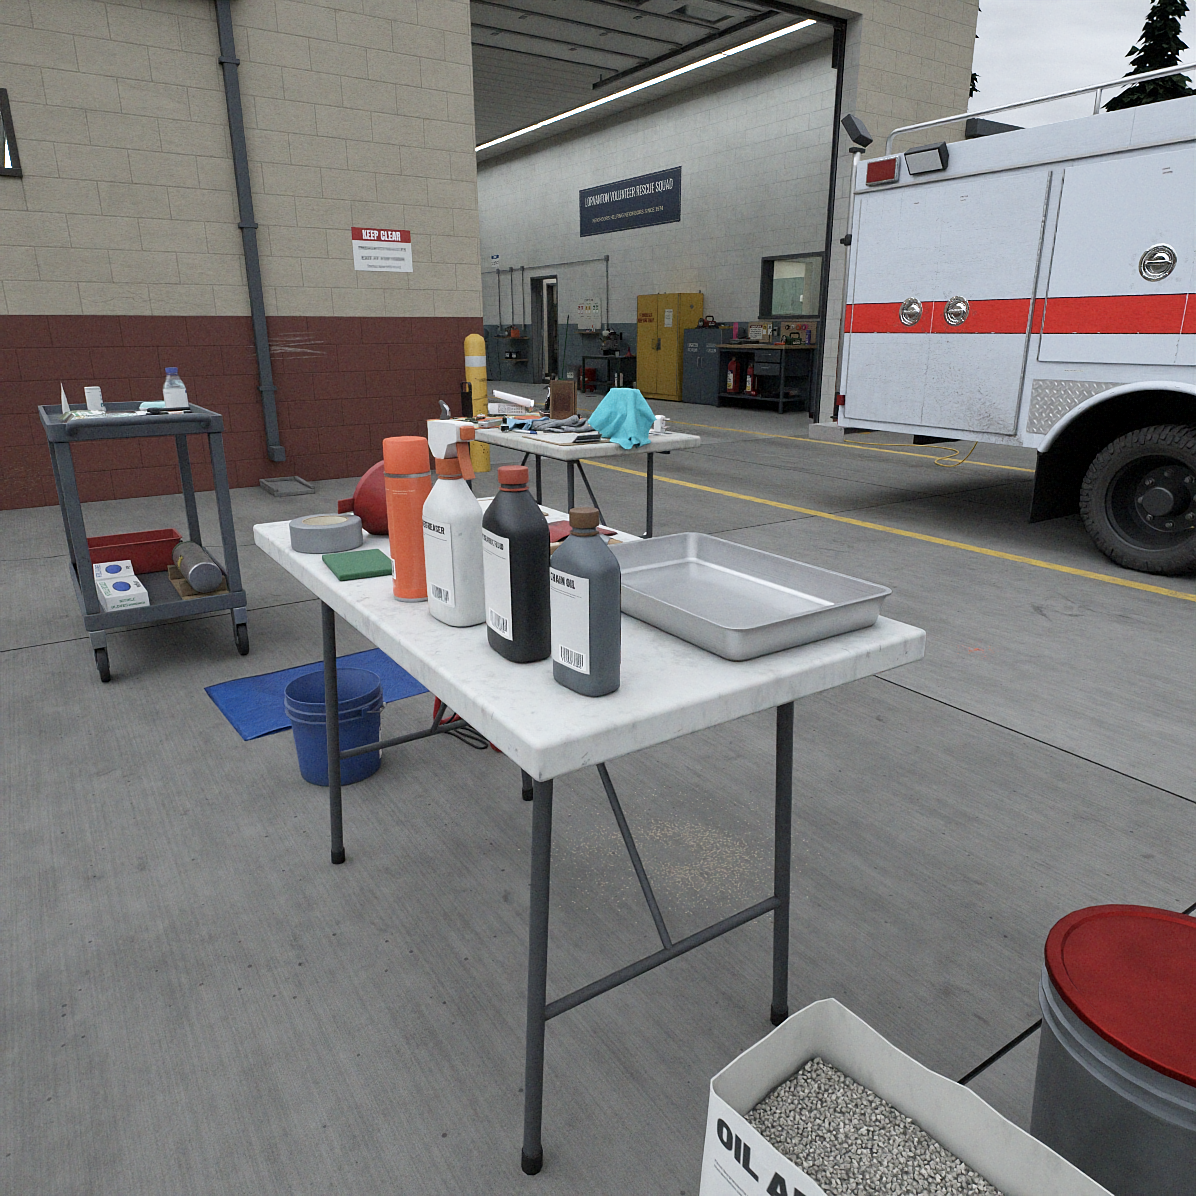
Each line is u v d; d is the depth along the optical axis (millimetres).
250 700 2714
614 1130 1269
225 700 2730
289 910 1752
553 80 12662
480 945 1650
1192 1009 995
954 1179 841
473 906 1762
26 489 5695
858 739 2472
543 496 6068
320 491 6280
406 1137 1259
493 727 917
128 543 3331
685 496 6053
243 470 6412
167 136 5647
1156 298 3799
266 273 6172
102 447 5875
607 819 2073
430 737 2492
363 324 6633
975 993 1528
